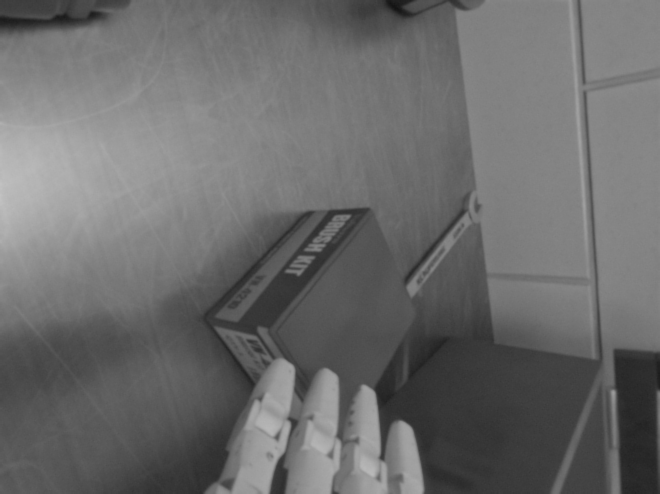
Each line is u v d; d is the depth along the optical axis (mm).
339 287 243
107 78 204
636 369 368
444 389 376
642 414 375
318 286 230
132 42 213
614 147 426
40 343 184
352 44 341
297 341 219
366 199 355
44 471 185
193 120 238
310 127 306
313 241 262
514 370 384
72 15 182
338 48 329
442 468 291
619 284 457
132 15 213
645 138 408
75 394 194
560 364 379
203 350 243
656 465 381
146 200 218
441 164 451
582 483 407
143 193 217
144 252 218
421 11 403
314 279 229
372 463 151
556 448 289
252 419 131
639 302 450
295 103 295
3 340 175
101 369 202
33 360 182
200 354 241
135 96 214
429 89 432
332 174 324
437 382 388
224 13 253
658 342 449
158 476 223
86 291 198
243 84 263
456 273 477
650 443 378
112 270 206
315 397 162
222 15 252
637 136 412
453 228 458
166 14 226
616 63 406
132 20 213
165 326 226
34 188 182
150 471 220
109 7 190
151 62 220
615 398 380
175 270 230
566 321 503
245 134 264
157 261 223
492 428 319
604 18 402
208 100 245
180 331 232
